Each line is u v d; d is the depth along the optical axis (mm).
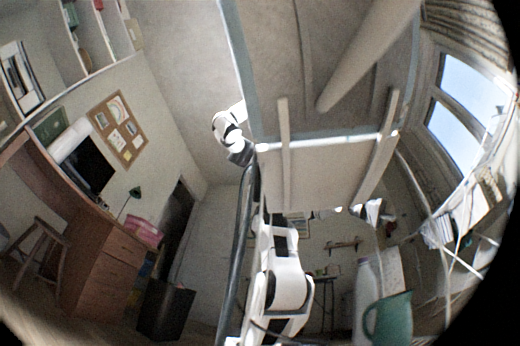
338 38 212
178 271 1961
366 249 1537
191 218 2775
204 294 1612
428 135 1139
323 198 462
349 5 173
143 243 960
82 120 724
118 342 296
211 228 2495
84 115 1166
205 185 3379
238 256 214
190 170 2890
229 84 2038
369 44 83
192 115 2437
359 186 390
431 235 521
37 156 545
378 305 110
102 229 767
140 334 504
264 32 236
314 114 305
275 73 274
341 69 138
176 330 647
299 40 228
